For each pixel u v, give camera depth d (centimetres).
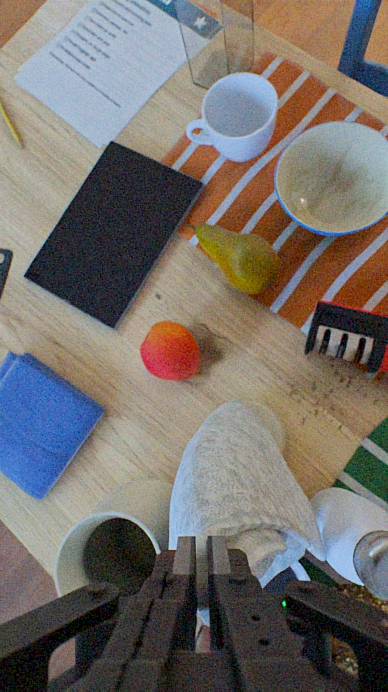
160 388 61.3
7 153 72.9
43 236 68.8
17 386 62.0
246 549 19.8
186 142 68.1
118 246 65.4
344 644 48.6
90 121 71.6
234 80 60.9
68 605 11.4
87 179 68.3
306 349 55.8
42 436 59.8
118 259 65.0
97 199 67.4
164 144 69.0
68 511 59.8
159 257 64.3
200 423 59.6
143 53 72.8
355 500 40.5
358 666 10.1
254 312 61.6
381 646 9.6
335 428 57.0
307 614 11.3
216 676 8.7
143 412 61.0
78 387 63.1
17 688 9.6
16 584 133.9
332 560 37.6
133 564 56.3
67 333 65.0
